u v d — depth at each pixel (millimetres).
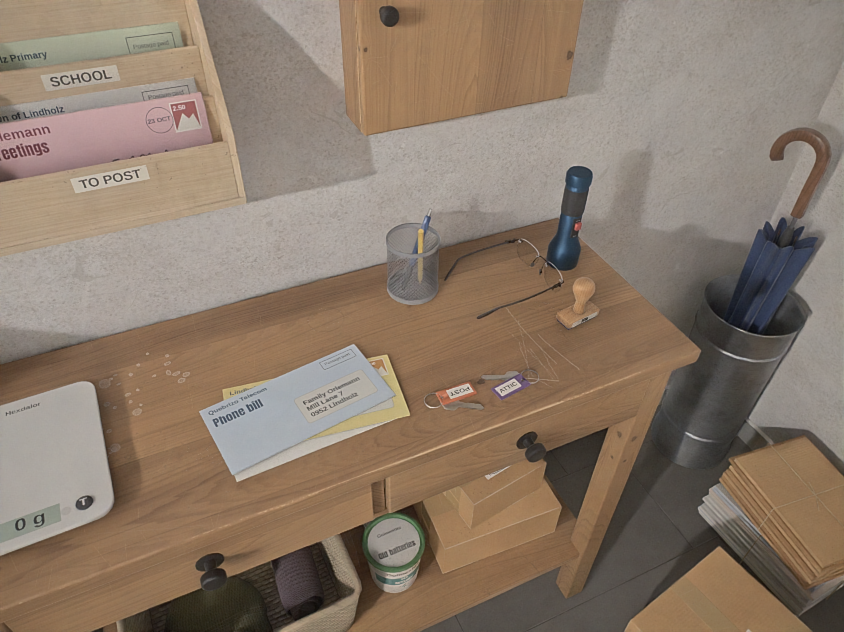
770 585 1477
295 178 936
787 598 1441
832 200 1384
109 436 812
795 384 1602
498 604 1463
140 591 757
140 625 1166
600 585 1498
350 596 1116
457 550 1262
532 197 1160
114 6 702
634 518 1627
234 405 844
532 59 888
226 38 778
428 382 886
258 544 798
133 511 735
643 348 940
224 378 886
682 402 1636
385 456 795
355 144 942
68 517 709
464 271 1067
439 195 1068
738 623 1222
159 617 1227
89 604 731
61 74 682
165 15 728
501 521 1284
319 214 992
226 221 933
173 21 735
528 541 1360
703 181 1338
